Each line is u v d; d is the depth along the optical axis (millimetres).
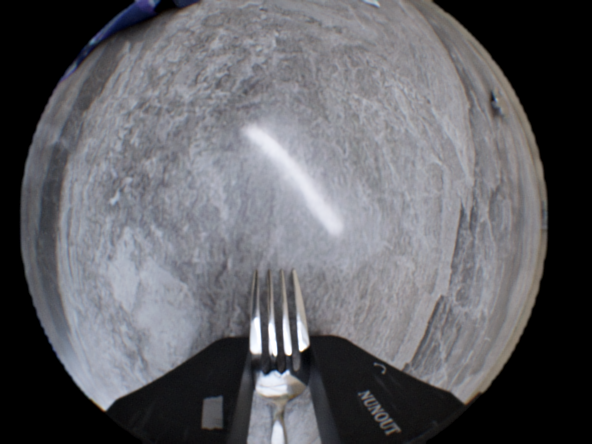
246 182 90
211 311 88
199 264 88
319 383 55
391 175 99
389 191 99
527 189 142
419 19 113
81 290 77
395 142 100
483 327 119
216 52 88
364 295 97
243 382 55
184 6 82
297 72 93
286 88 92
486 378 146
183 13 83
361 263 97
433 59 109
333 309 95
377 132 99
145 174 84
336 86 96
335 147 95
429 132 104
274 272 92
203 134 88
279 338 92
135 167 83
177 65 85
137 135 83
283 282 88
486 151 115
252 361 71
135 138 83
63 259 75
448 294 106
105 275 80
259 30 90
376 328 99
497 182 118
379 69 100
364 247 97
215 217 89
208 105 88
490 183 115
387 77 100
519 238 131
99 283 80
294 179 93
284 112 92
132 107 82
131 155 83
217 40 87
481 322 117
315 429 95
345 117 96
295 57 93
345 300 96
